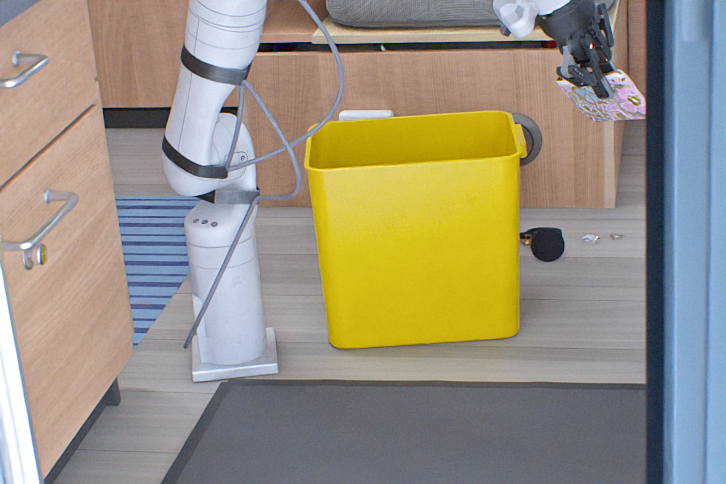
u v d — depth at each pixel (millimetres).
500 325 2127
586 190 2547
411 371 2072
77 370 1822
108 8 2999
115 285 1941
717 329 1161
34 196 1697
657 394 1267
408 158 2224
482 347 2122
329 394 2016
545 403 1956
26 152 1676
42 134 1717
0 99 1611
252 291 2072
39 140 1709
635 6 2987
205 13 1840
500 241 2074
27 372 1684
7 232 1631
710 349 1169
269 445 1906
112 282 1930
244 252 2044
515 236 2080
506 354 2099
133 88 3056
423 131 2210
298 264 2427
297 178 1903
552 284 2295
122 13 2998
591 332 2142
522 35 1955
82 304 1835
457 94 2522
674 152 1176
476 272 2093
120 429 1981
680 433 1257
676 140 1161
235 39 1857
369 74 2536
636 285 2272
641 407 1931
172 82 3036
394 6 2493
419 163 2024
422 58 2508
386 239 2071
